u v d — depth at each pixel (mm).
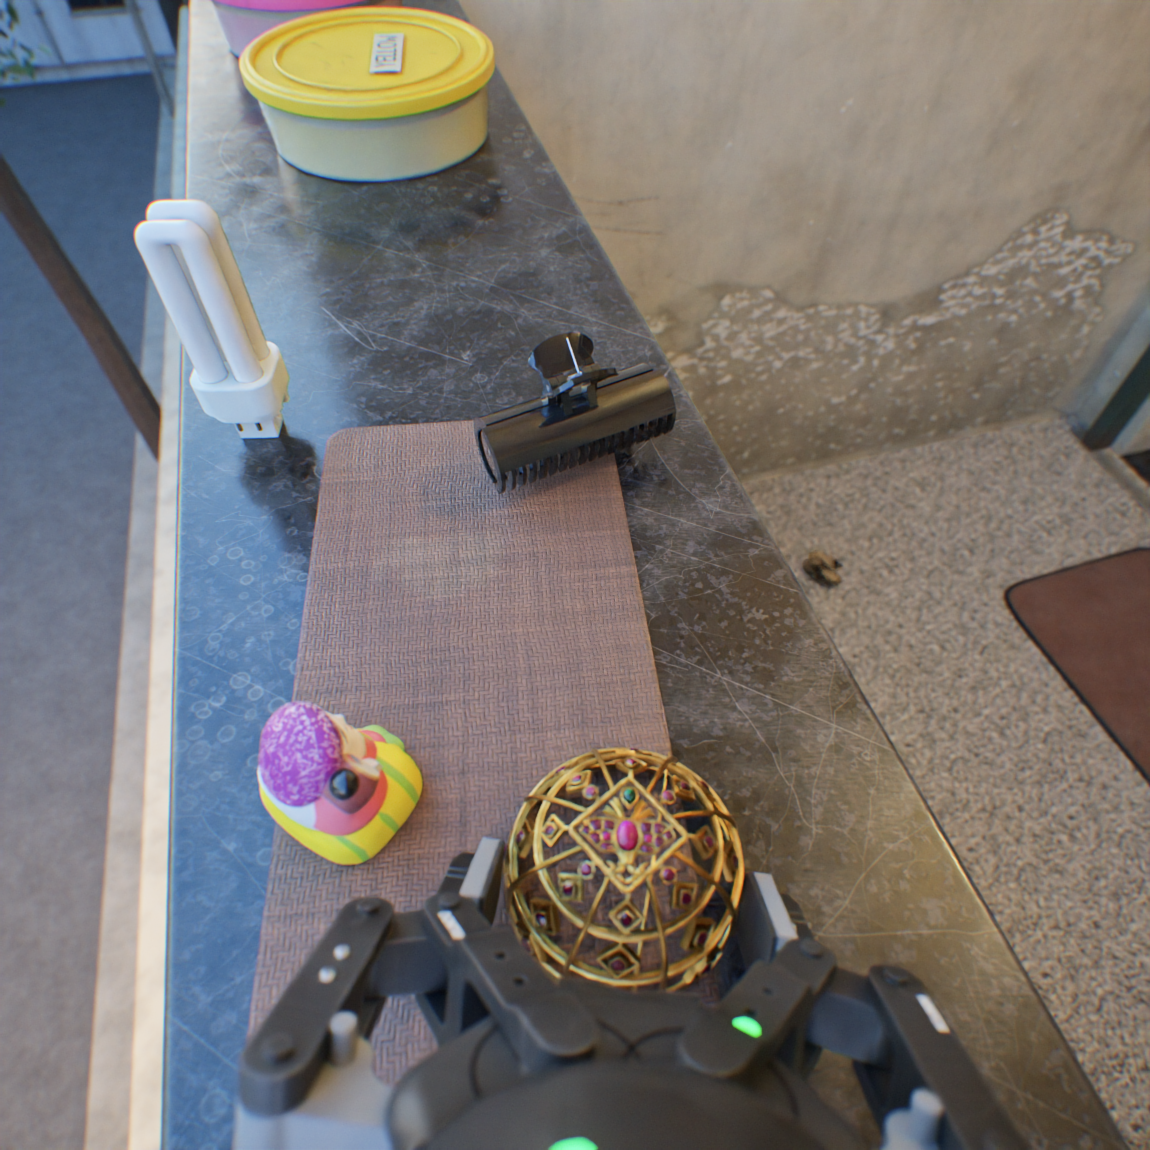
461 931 174
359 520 328
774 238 1169
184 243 277
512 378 390
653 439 364
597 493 340
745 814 254
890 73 1020
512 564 315
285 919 231
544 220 485
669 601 307
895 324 1382
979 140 1138
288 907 233
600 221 1067
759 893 210
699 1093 99
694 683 284
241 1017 217
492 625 296
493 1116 100
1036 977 1052
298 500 337
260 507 334
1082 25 1044
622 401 330
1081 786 1220
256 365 325
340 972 154
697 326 1258
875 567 1483
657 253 1131
